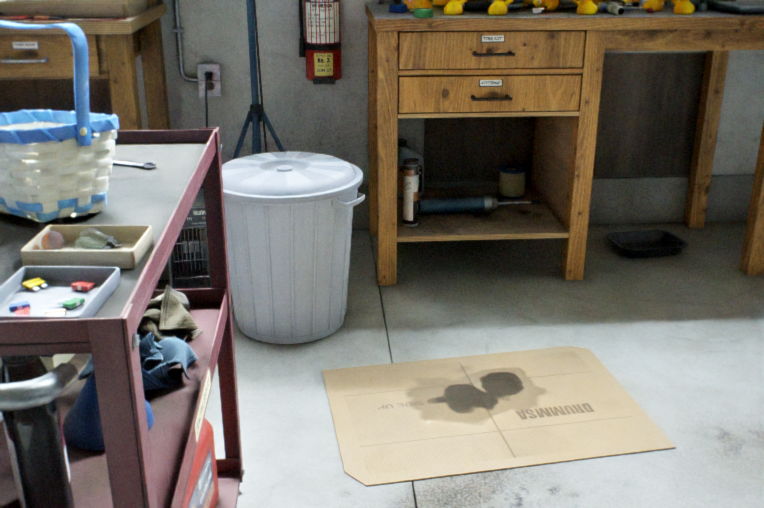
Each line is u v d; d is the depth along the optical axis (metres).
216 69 3.187
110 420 0.778
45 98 3.219
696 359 2.456
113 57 2.590
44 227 1.032
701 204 3.482
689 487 1.896
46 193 1.000
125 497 0.810
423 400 2.234
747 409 2.202
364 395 2.258
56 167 0.998
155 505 0.845
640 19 2.666
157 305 1.450
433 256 3.218
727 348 2.520
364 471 1.943
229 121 3.312
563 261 3.014
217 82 3.205
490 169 3.451
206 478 1.501
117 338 0.749
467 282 2.984
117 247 0.960
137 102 2.684
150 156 1.350
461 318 2.710
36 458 0.914
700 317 2.720
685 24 2.683
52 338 0.749
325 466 1.968
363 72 3.281
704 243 3.354
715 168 3.532
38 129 0.963
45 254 0.897
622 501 1.850
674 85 3.382
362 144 3.384
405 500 1.852
